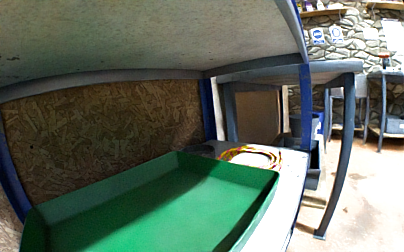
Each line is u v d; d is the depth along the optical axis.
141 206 0.254
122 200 0.273
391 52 0.800
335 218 0.542
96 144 0.336
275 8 0.138
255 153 0.441
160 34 0.202
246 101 0.938
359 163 0.912
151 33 0.192
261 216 0.172
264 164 0.363
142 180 0.336
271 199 0.203
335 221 0.524
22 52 0.098
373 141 1.185
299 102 2.042
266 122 1.272
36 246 0.105
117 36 0.174
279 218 0.185
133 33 0.178
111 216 0.223
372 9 0.763
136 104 0.415
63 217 0.196
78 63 0.222
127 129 0.399
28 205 0.186
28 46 0.096
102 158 0.348
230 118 0.705
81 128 0.305
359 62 0.280
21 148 0.193
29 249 0.085
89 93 0.313
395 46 0.713
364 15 0.907
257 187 0.259
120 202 0.266
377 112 1.194
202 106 0.608
